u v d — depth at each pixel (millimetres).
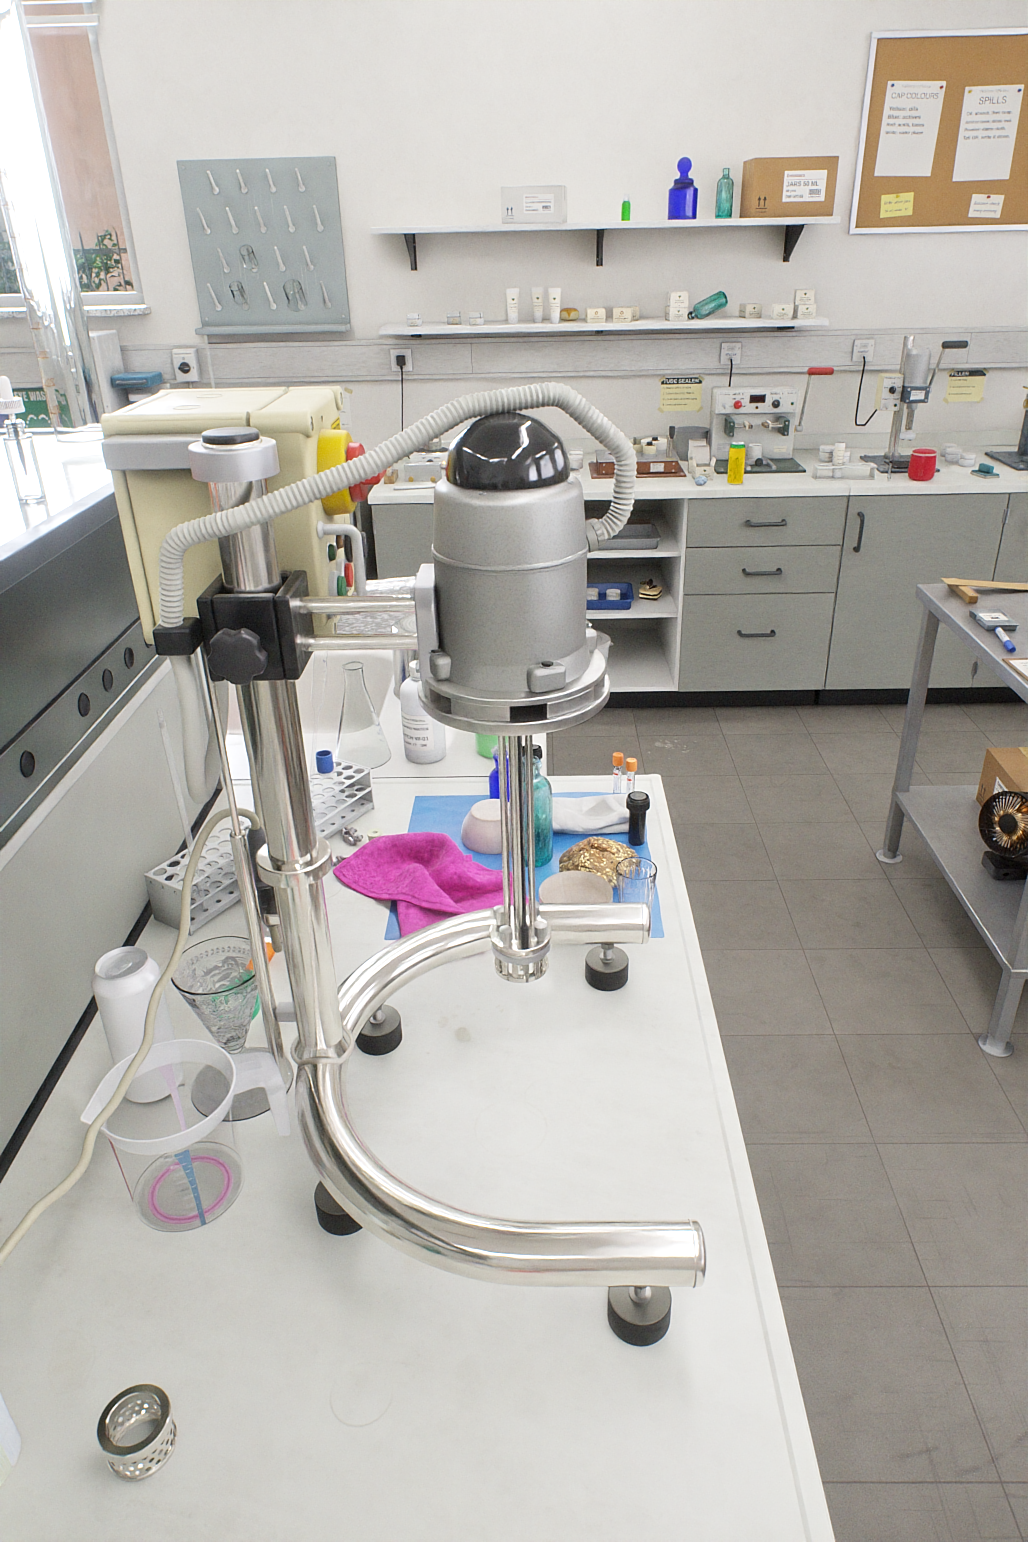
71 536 978
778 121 3744
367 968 1126
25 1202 991
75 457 1273
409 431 727
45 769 1120
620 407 4221
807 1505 739
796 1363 1739
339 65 3678
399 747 1855
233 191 3850
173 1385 829
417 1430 794
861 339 4047
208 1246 943
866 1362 1738
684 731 3936
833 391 4182
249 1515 744
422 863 1494
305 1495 755
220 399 868
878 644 3914
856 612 3854
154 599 861
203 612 777
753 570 3782
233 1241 947
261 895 999
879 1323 1799
